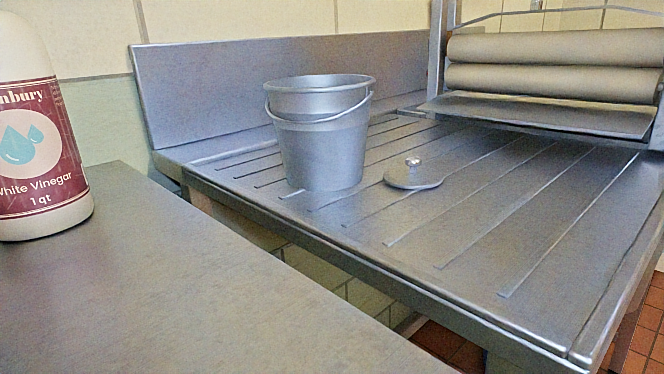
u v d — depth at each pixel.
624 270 0.266
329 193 0.437
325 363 0.203
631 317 1.125
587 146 0.556
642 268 0.284
